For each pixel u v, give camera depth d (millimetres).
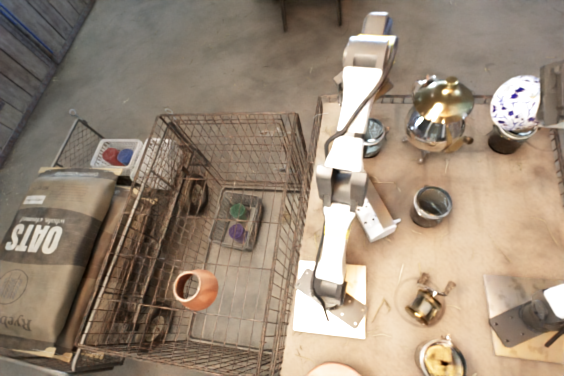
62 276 1119
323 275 704
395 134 1012
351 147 530
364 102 514
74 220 1191
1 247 1209
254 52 2455
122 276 1288
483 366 720
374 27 572
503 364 714
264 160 2022
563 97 481
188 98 2394
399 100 2000
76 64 2867
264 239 1783
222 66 2463
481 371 717
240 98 2285
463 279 801
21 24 2534
